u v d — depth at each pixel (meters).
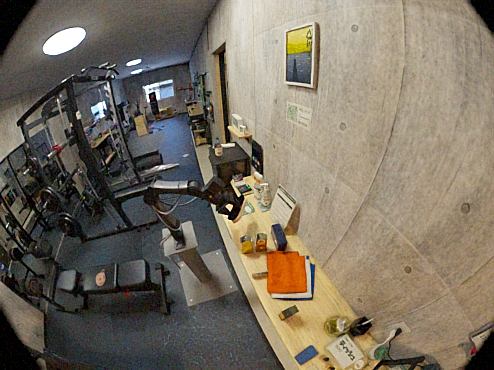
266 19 0.601
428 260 0.239
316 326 0.537
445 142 0.179
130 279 0.883
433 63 0.130
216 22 1.304
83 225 1.723
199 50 2.745
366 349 0.334
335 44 0.367
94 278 0.783
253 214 1.170
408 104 0.248
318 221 0.764
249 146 1.421
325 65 0.450
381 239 0.421
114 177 2.908
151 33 1.577
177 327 0.944
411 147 0.278
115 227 1.803
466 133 0.115
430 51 0.119
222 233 1.848
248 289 1.307
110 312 0.858
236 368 0.687
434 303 0.173
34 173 0.639
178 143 4.165
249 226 1.082
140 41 1.737
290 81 0.648
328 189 0.648
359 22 0.245
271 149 1.049
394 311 0.328
